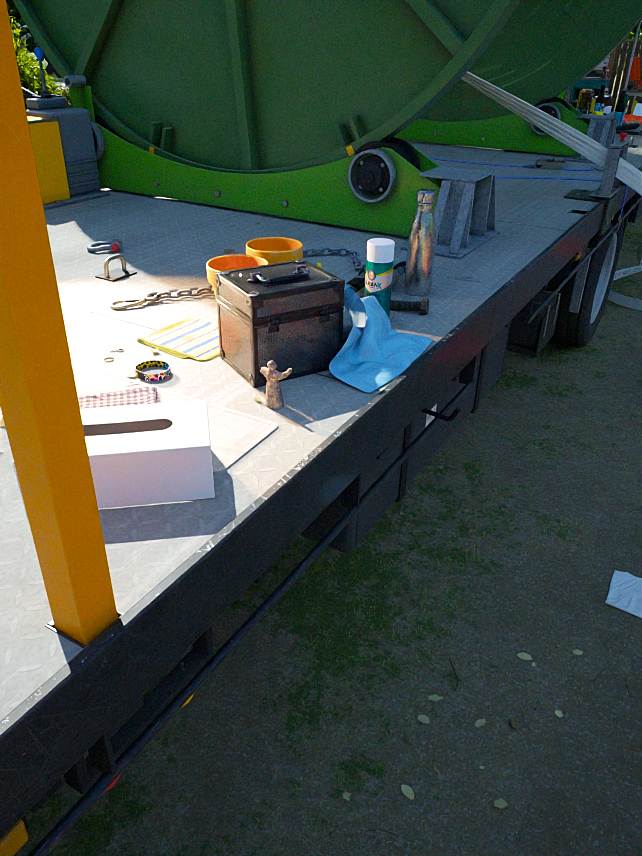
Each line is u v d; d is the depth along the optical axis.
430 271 1.745
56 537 0.685
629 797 1.634
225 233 2.280
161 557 0.882
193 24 2.418
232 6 2.258
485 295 1.786
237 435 1.143
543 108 3.755
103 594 0.759
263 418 1.201
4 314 0.568
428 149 3.996
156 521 0.946
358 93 2.222
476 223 2.260
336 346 1.361
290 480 1.018
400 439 1.879
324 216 2.362
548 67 3.708
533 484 2.765
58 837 0.777
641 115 5.602
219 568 0.904
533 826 1.570
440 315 1.654
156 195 2.704
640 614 2.140
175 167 2.598
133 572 0.857
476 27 1.907
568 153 3.799
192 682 0.959
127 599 0.816
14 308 0.562
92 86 2.765
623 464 2.894
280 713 1.819
